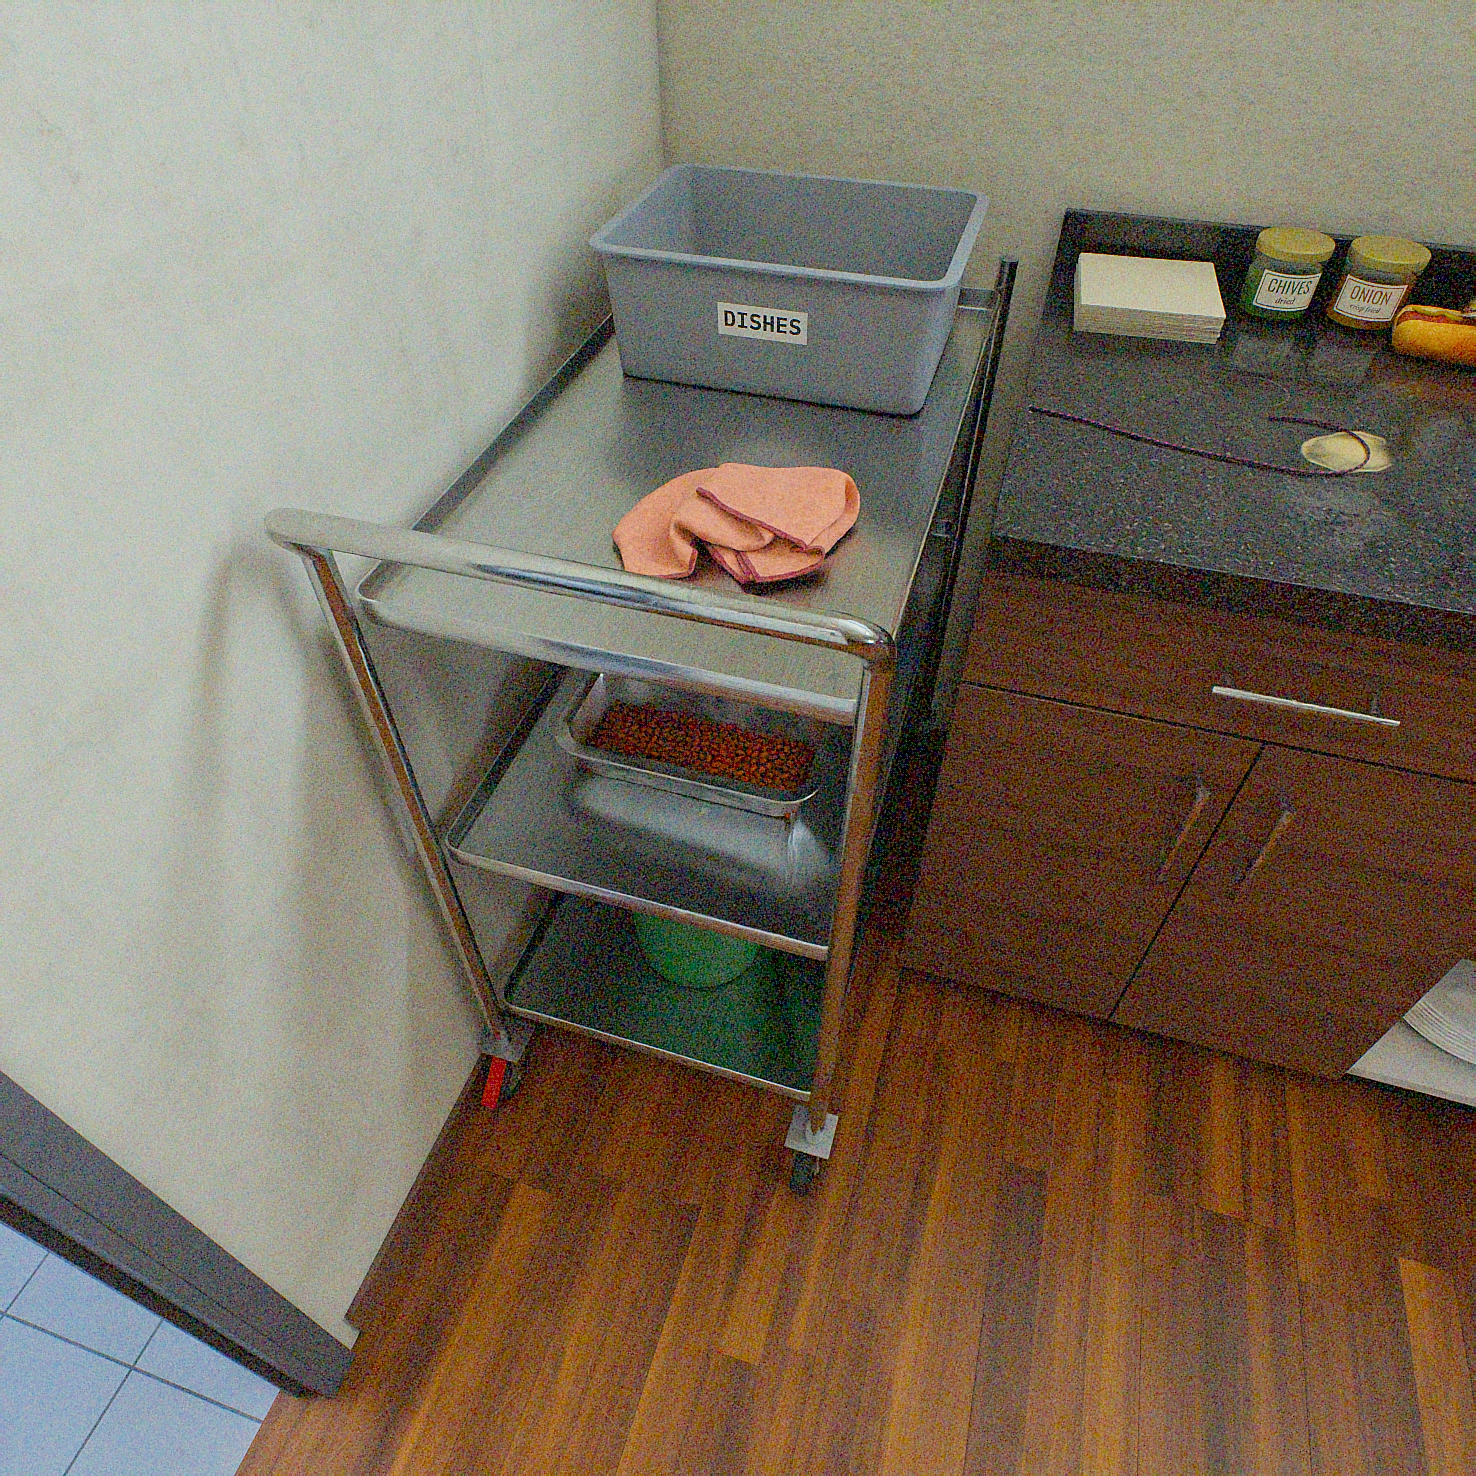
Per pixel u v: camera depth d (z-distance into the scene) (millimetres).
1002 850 1227
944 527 1525
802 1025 1347
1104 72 1148
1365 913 1115
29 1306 1268
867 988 1573
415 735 1062
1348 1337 1234
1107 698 1012
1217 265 1233
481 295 1001
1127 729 1032
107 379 616
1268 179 1172
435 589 882
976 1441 1163
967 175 1265
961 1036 1516
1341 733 956
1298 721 961
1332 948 1172
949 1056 1494
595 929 1454
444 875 1098
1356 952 1164
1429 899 1072
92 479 621
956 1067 1481
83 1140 720
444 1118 1353
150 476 663
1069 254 1275
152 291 634
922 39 1178
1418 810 993
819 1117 1235
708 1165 1384
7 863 622
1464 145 1096
